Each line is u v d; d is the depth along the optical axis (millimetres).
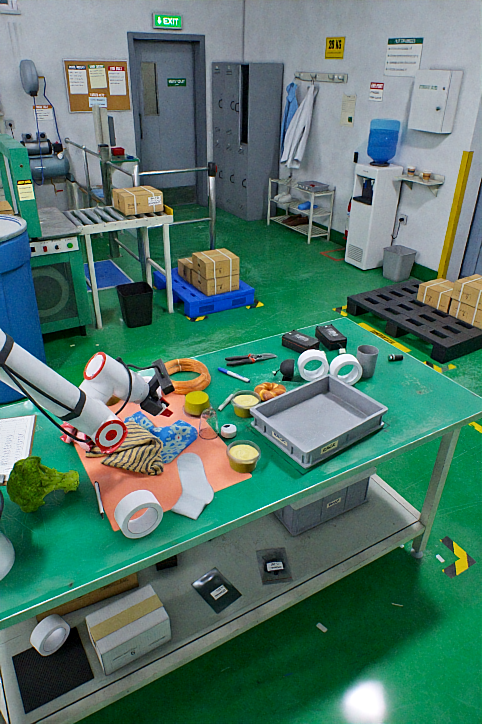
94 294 3749
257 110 5968
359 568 2085
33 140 5555
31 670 1515
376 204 4746
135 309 3839
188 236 5978
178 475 1430
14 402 3049
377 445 1558
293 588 1790
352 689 1673
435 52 4170
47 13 5292
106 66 5791
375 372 1927
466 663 1750
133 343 3709
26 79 5165
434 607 1935
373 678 1704
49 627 1525
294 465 1475
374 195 4690
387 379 1885
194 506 1317
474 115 4015
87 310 3666
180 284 4336
